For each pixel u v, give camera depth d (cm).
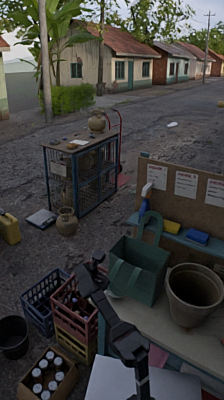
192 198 111.6
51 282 202.6
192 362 86.1
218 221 106.8
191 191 110.8
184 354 87.8
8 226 257.8
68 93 887.3
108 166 346.3
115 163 356.4
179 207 117.4
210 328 97.1
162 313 106.2
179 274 108.1
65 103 899.6
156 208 125.9
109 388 87.4
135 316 105.7
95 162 352.3
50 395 125.2
